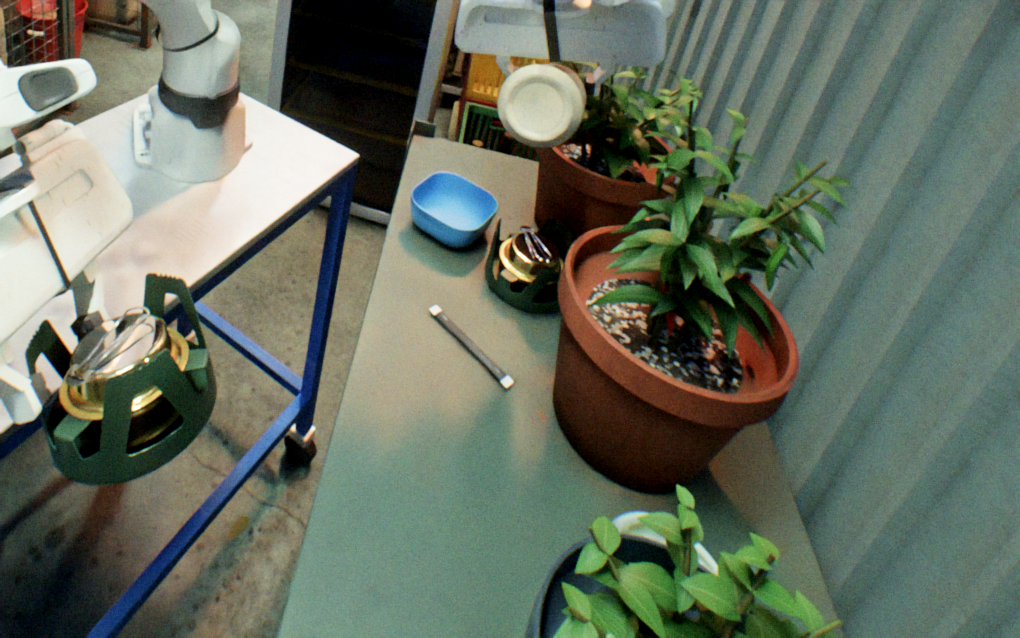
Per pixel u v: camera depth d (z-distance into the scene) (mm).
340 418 621
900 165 650
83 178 458
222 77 967
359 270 1920
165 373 368
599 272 660
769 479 617
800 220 466
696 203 506
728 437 546
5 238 383
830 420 672
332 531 533
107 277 819
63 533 1234
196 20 904
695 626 377
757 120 985
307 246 1982
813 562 557
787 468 742
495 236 785
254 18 3383
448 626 486
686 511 377
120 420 357
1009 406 501
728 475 616
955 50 629
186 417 379
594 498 582
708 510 585
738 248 521
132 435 376
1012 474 486
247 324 1704
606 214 807
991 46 584
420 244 846
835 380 695
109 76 2712
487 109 2136
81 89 403
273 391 1543
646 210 569
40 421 679
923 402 579
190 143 988
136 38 3036
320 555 517
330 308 1239
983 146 574
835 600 617
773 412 526
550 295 791
